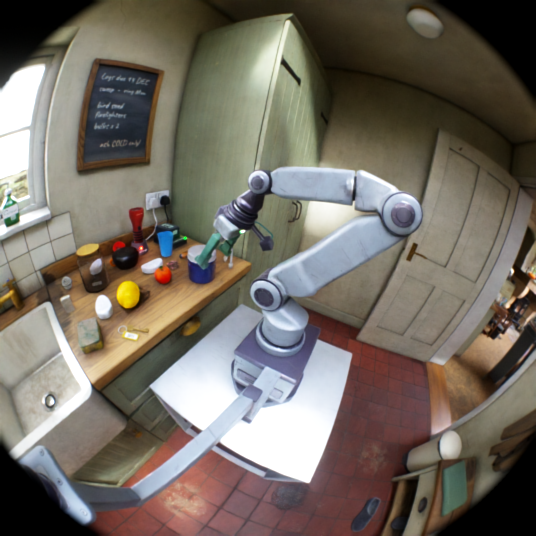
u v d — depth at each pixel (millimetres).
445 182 913
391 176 1242
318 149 1305
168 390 468
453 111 703
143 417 481
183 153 811
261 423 440
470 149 685
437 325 1307
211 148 739
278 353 422
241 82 554
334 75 1039
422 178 1119
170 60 480
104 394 317
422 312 1331
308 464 332
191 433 730
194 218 935
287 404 505
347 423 985
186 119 725
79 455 167
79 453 170
